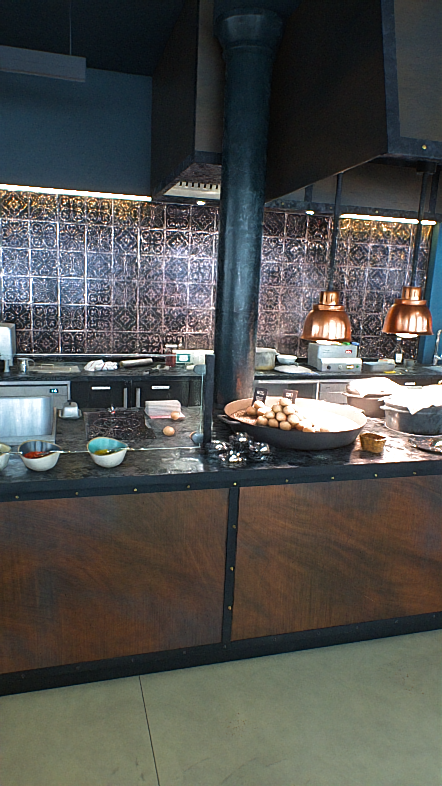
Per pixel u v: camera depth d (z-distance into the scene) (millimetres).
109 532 1997
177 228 4429
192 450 2267
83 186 4171
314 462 2185
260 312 4777
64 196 4152
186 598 2144
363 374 4467
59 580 1986
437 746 1942
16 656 2005
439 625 2604
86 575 2010
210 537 2114
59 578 1984
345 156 1999
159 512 2033
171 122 3417
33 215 4127
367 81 1847
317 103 2213
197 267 4543
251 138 2573
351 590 2353
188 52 2930
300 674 2268
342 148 2019
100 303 4397
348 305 4990
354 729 1999
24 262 4181
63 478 1895
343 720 2038
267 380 4269
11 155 3996
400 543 2370
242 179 2610
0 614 1953
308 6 2281
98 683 2167
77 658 2073
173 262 4482
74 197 4175
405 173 3110
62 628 2030
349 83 1964
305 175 2332
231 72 2546
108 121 4121
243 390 2842
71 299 4330
